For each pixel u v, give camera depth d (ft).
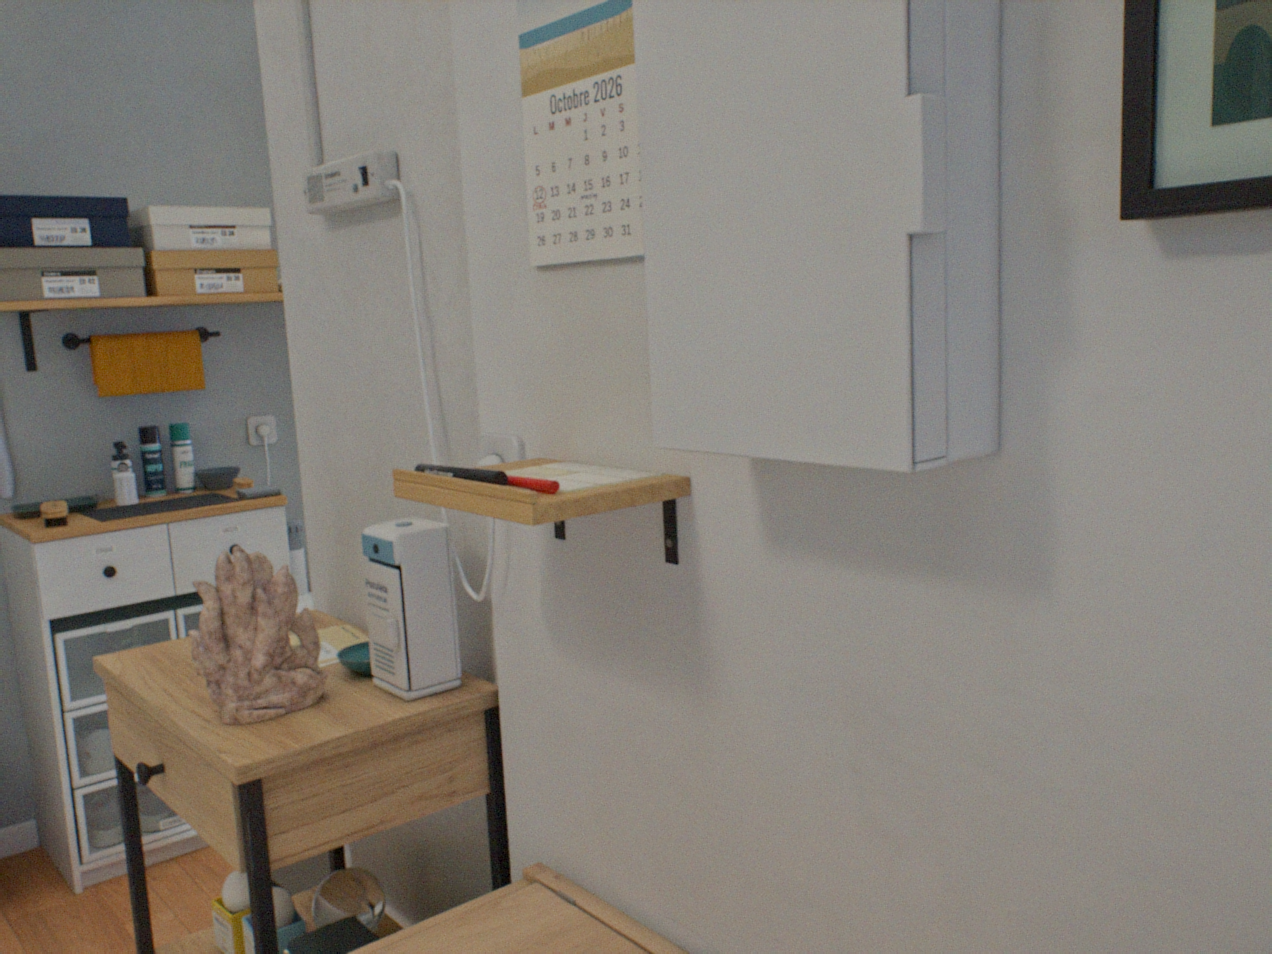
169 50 10.022
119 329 9.954
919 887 2.918
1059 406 2.436
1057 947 2.624
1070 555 2.463
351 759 4.169
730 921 3.526
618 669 3.806
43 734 9.179
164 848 9.478
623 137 3.392
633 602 3.693
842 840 3.107
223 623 4.218
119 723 5.044
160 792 4.667
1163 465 2.280
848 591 2.968
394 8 4.551
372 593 4.480
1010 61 2.420
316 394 5.636
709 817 3.538
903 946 2.988
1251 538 2.169
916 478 2.751
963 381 2.442
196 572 9.311
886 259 2.323
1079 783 2.522
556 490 3.169
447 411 4.658
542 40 3.643
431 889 5.368
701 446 2.835
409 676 4.515
